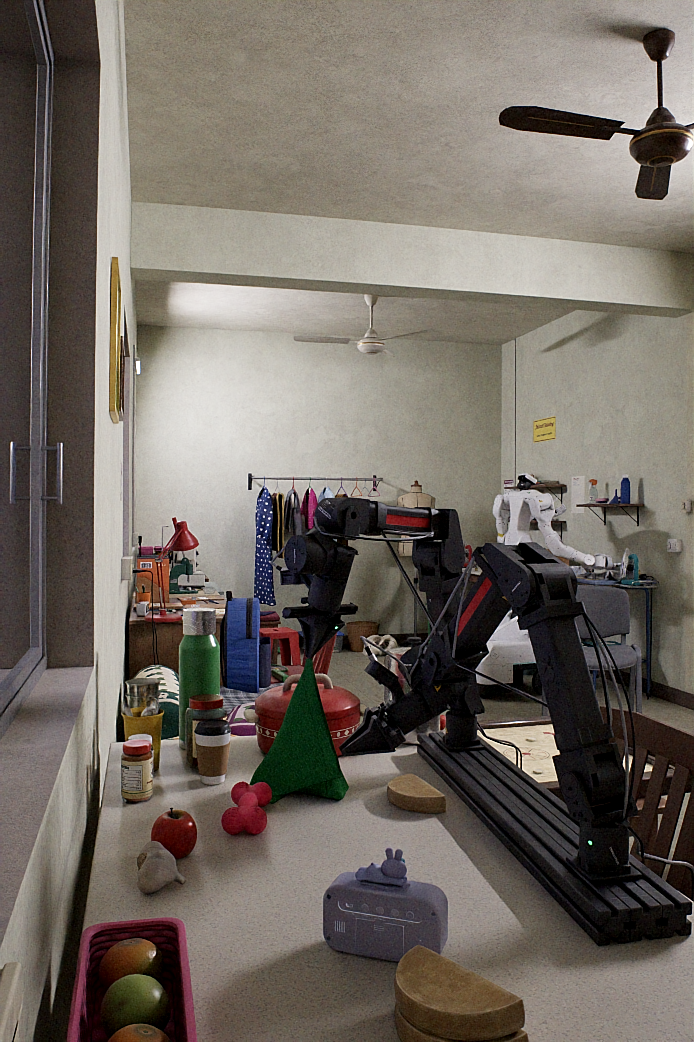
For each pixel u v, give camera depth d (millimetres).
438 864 1147
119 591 3020
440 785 1487
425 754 1631
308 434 7662
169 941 851
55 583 1535
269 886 1075
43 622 1503
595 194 4236
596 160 3821
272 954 905
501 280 4861
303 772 1414
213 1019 783
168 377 7362
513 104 3300
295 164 3905
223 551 7485
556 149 3712
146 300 6448
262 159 3849
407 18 2716
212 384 7454
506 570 1140
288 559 1356
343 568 1371
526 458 7574
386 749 1309
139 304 6572
